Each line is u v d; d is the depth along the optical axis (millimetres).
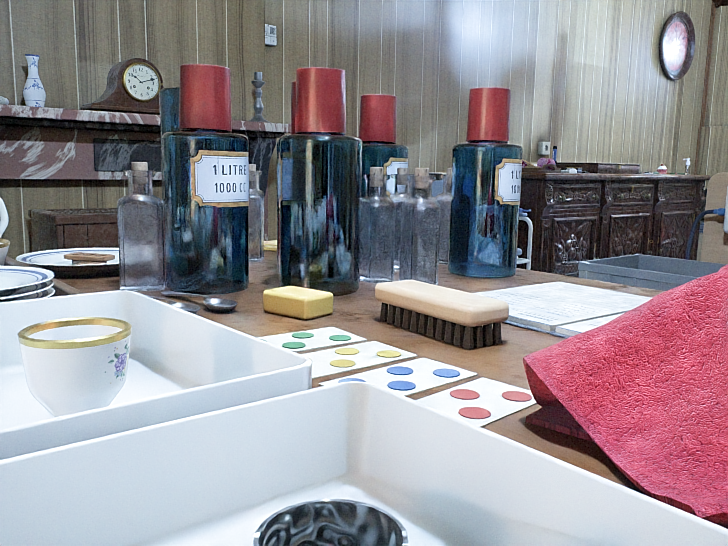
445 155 3987
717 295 339
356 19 3454
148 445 241
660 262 2585
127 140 2483
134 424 267
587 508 212
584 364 357
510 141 4346
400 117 3726
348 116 3499
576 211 4073
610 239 4333
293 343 543
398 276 897
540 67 4443
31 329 315
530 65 4375
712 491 287
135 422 268
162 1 2567
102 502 233
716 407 313
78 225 2118
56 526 225
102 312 488
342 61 3432
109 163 2452
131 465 238
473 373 476
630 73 5131
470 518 252
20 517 217
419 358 515
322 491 292
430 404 412
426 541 258
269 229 3283
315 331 587
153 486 244
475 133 889
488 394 433
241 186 749
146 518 244
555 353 373
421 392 437
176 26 2613
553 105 4583
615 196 4340
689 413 320
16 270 632
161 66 2595
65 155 2360
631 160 5300
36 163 2305
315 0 3285
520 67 4315
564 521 219
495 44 4139
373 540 221
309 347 536
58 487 224
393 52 3636
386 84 3634
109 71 2421
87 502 230
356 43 3473
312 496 288
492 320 548
